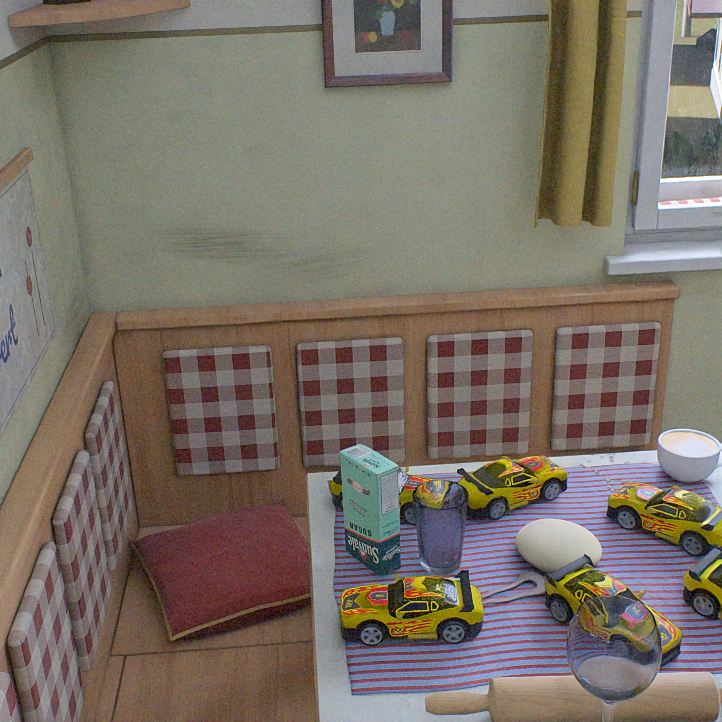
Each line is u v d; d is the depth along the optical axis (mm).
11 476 1444
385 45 1862
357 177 1972
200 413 2086
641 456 1766
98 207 1959
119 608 1949
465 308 2041
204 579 1890
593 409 2150
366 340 2055
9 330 1464
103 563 1726
